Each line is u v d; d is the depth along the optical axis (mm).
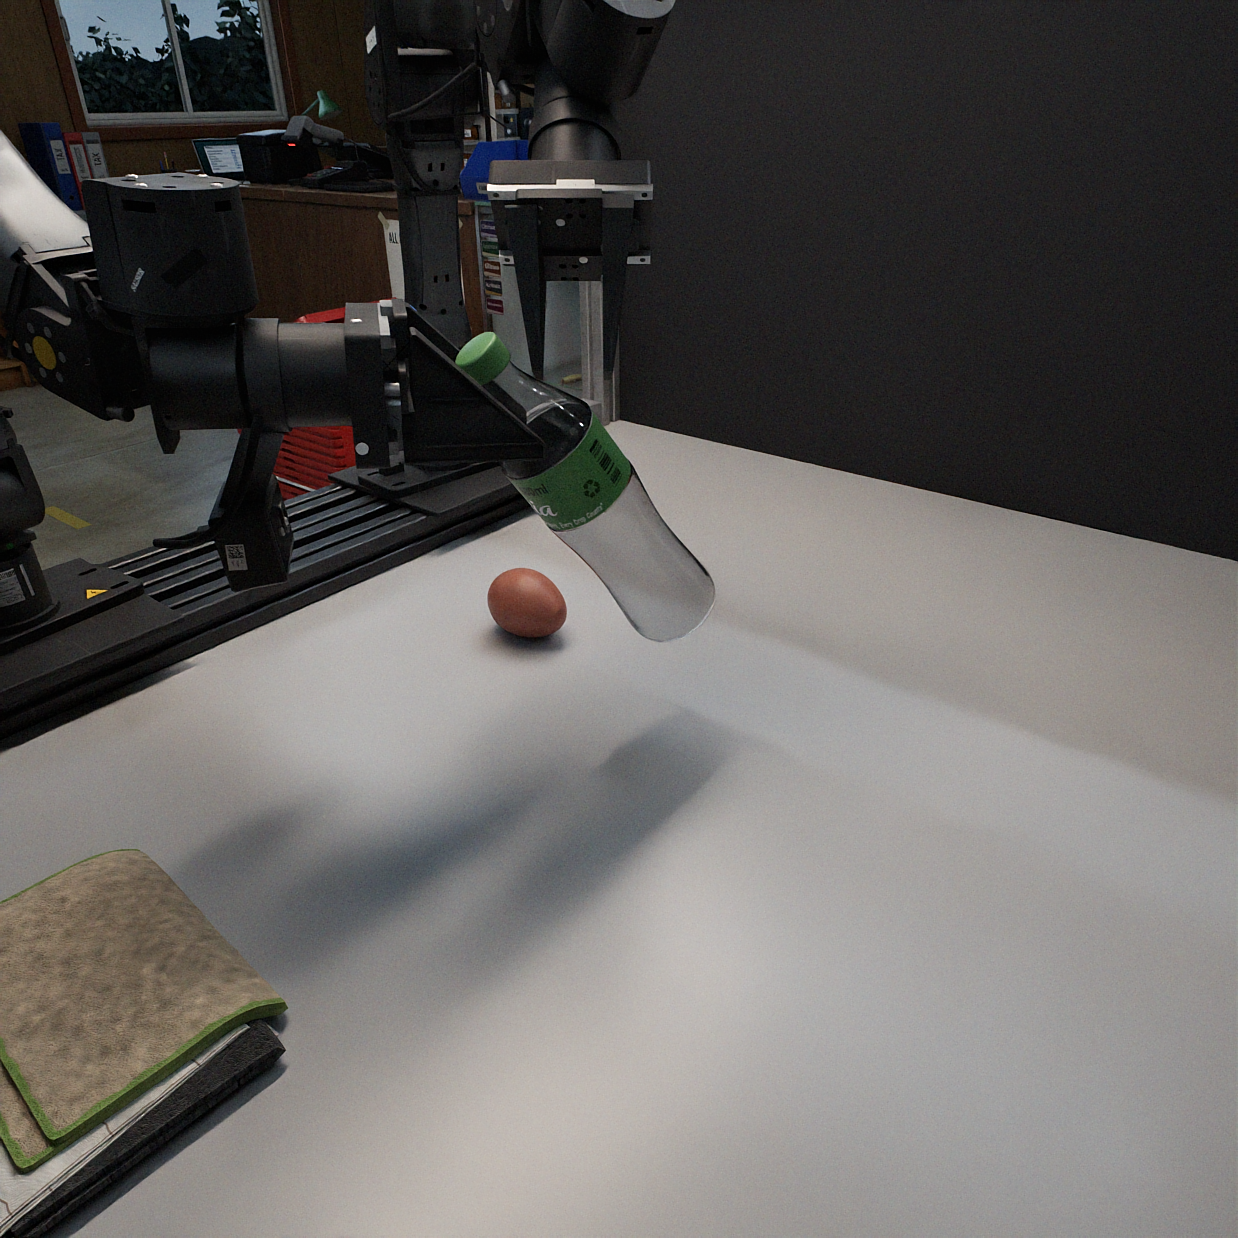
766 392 1195
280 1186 401
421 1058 454
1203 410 898
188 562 859
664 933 521
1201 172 827
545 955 508
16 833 599
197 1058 436
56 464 3339
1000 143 917
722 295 1179
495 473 1041
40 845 589
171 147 4853
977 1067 447
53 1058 429
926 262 1006
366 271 2499
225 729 696
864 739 677
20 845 589
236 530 514
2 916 506
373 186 2409
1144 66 822
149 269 446
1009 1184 398
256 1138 420
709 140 1107
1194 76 804
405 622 838
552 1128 422
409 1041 462
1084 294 923
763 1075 444
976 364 1015
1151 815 602
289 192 2546
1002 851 575
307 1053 457
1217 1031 462
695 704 719
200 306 457
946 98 931
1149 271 881
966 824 597
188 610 777
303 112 5348
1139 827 592
